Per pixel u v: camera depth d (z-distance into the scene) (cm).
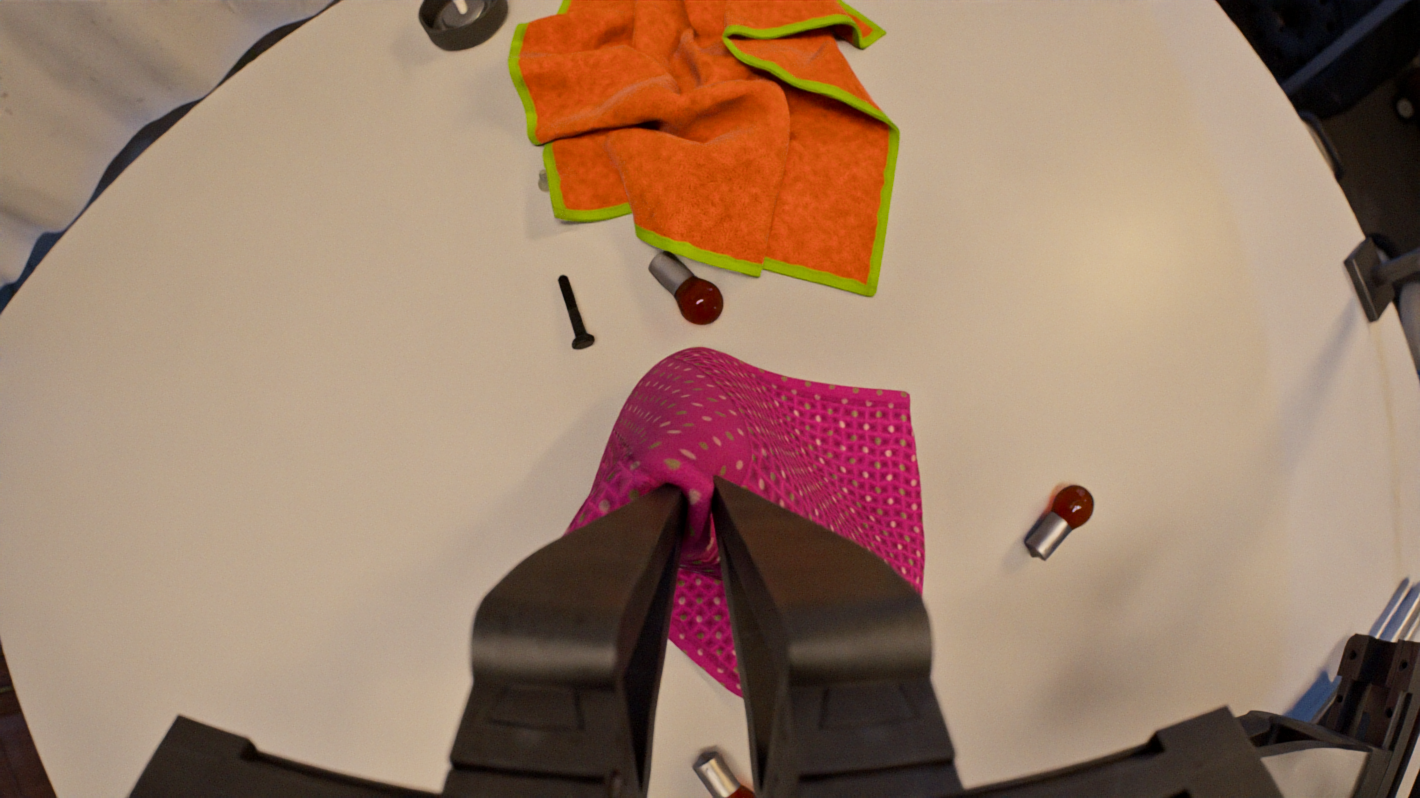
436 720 27.9
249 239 32.6
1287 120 30.7
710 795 26.8
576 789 5.6
